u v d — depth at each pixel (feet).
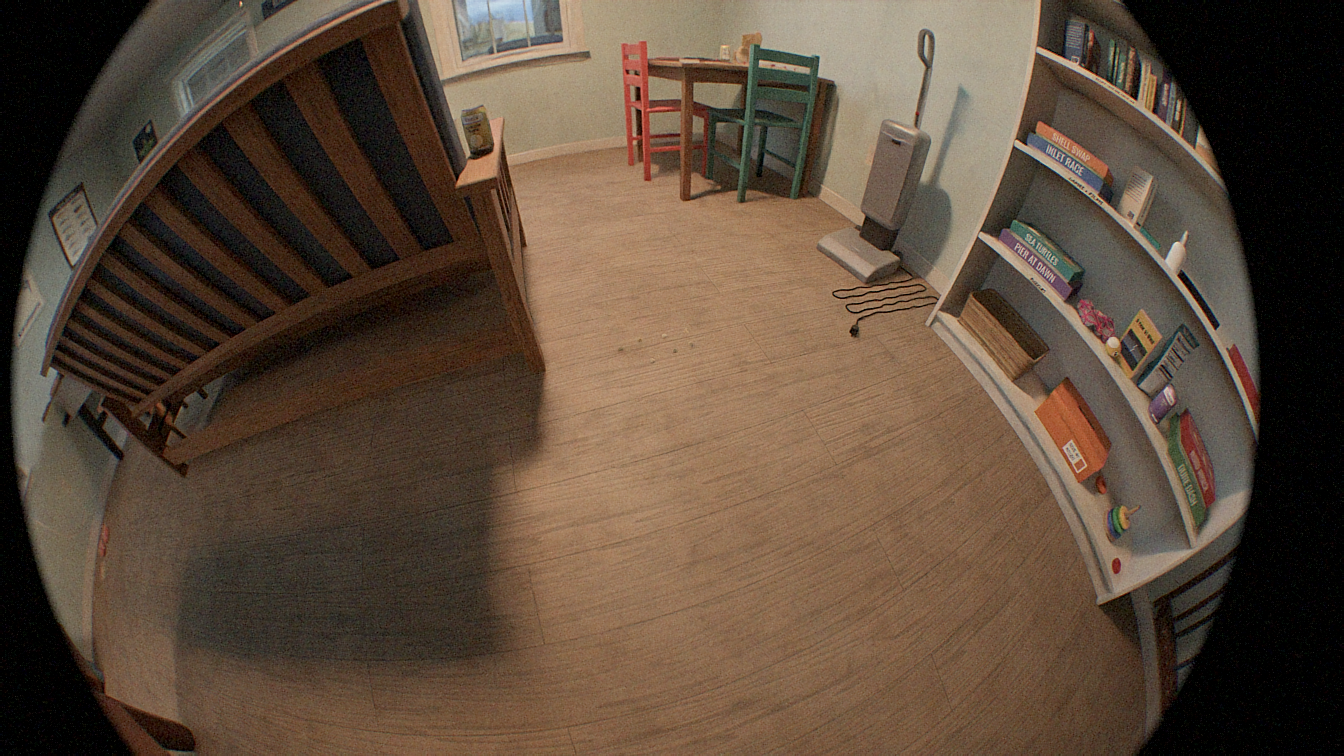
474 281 4.567
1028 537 1.965
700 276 4.347
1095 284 1.705
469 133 2.191
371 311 4.385
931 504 2.378
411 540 2.428
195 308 1.638
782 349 3.530
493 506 2.627
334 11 0.709
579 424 3.078
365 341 3.973
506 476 2.788
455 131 1.905
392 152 1.627
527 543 2.444
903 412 2.971
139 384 1.617
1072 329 2.169
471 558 2.362
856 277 4.324
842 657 1.784
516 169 7.754
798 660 1.825
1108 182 0.976
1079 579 1.483
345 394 2.919
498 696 1.742
